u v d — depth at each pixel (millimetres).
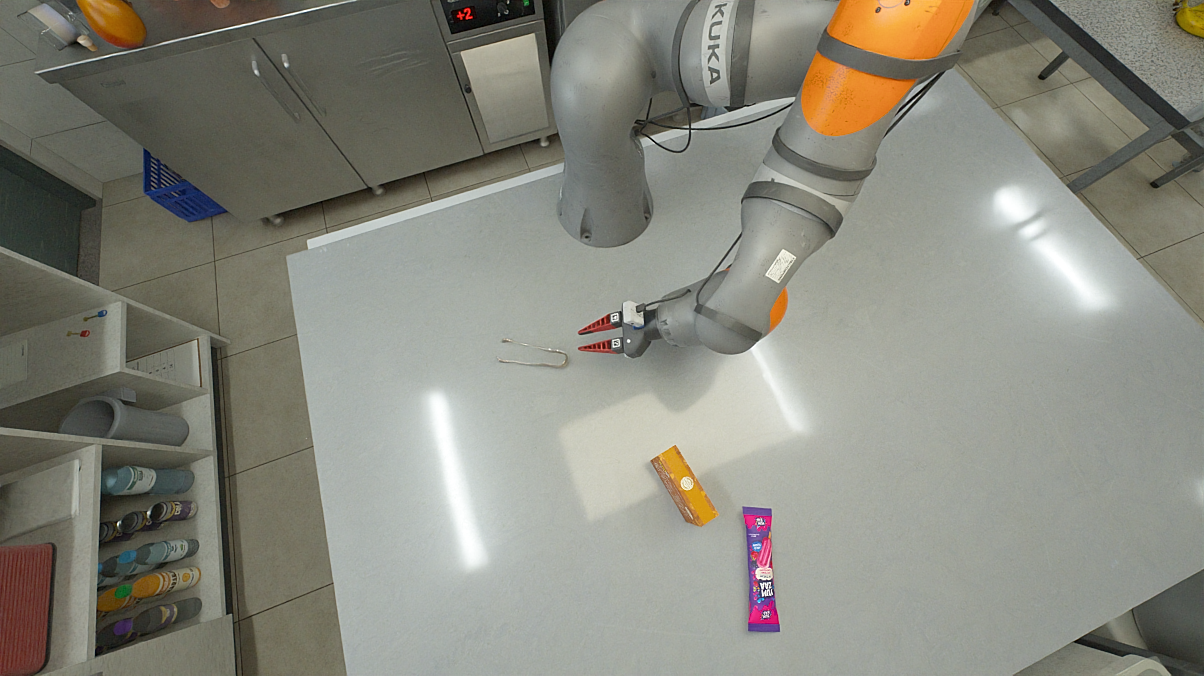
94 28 1134
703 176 1084
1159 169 2194
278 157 1670
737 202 1055
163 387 1494
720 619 741
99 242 2009
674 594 754
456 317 942
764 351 917
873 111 456
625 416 866
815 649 726
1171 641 989
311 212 2075
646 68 661
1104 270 992
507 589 756
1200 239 2044
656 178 1081
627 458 836
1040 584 762
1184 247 2027
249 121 1515
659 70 673
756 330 607
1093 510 807
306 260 991
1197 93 1259
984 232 1027
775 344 923
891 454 841
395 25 1415
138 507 1490
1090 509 807
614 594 754
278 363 1802
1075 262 999
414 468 828
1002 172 1093
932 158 1108
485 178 2154
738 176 1084
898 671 716
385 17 1385
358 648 724
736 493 814
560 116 697
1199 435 857
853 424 862
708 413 869
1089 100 2366
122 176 2137
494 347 917
